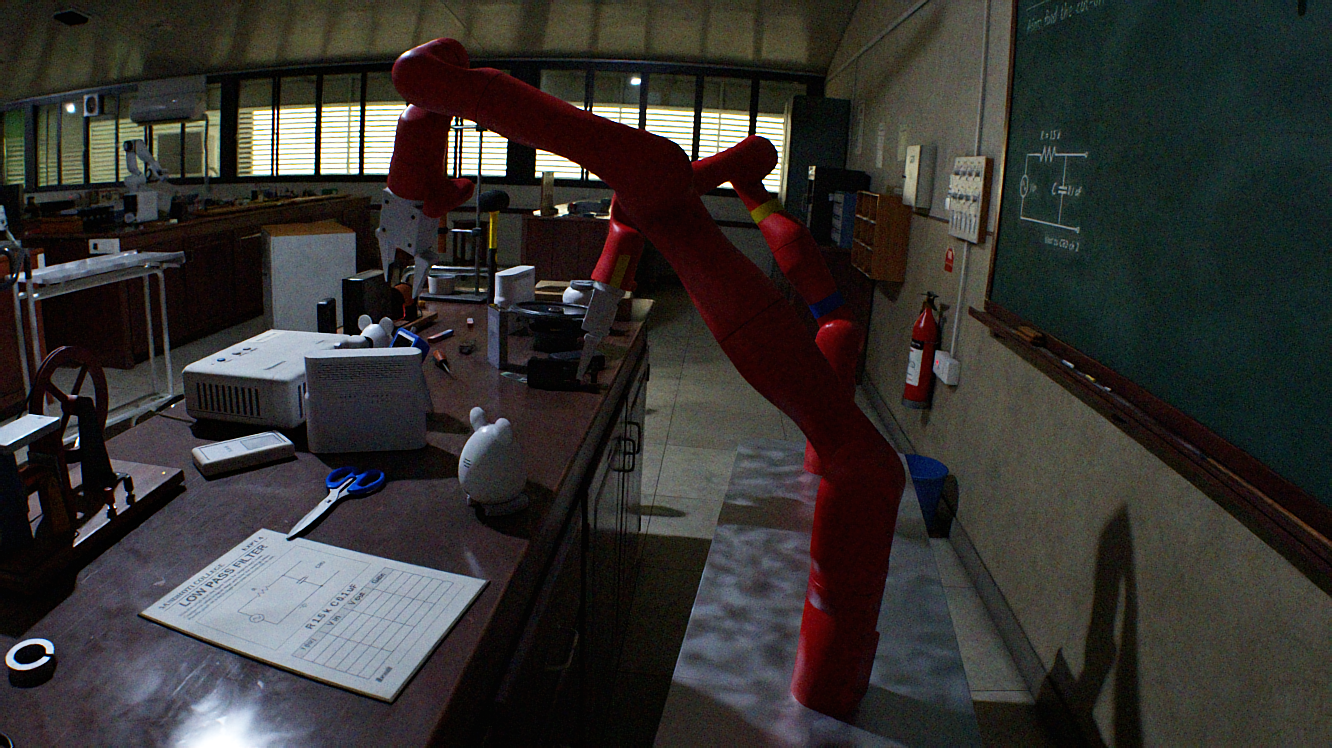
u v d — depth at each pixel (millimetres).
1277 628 1016
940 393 3259
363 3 6340
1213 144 1267
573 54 7834
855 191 5138
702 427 4048
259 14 6431
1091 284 1837
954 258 3164
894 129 4437
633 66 7948
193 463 980
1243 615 1119
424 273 1071
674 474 3422
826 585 858
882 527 816
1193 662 1248
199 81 8227
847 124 6186
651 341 5854
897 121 4359
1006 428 2451
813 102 6158
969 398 2863
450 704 592
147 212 4732
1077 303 1918
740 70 7880
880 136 4850
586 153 833
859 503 814
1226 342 1233
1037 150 2213
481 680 744
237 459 972
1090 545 1772
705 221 900
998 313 2514
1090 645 1690
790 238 1568
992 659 2139
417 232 1008
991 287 2612
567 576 1162
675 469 3478
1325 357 947
